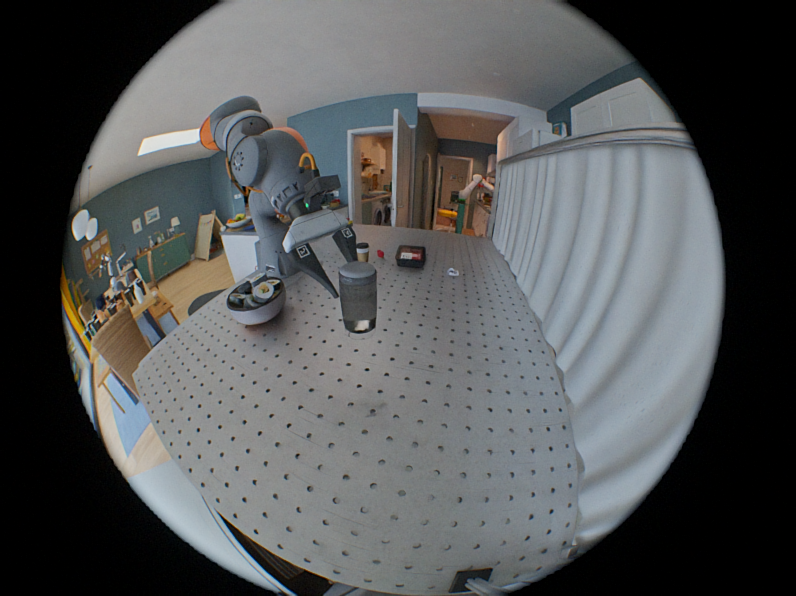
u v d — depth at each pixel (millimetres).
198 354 416
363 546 115
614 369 213
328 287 335
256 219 728
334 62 1059
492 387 408
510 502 164
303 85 1421
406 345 540
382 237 1424
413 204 2688
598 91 429
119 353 343
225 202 3679
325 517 159
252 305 525
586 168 324
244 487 163
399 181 1956
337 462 262
